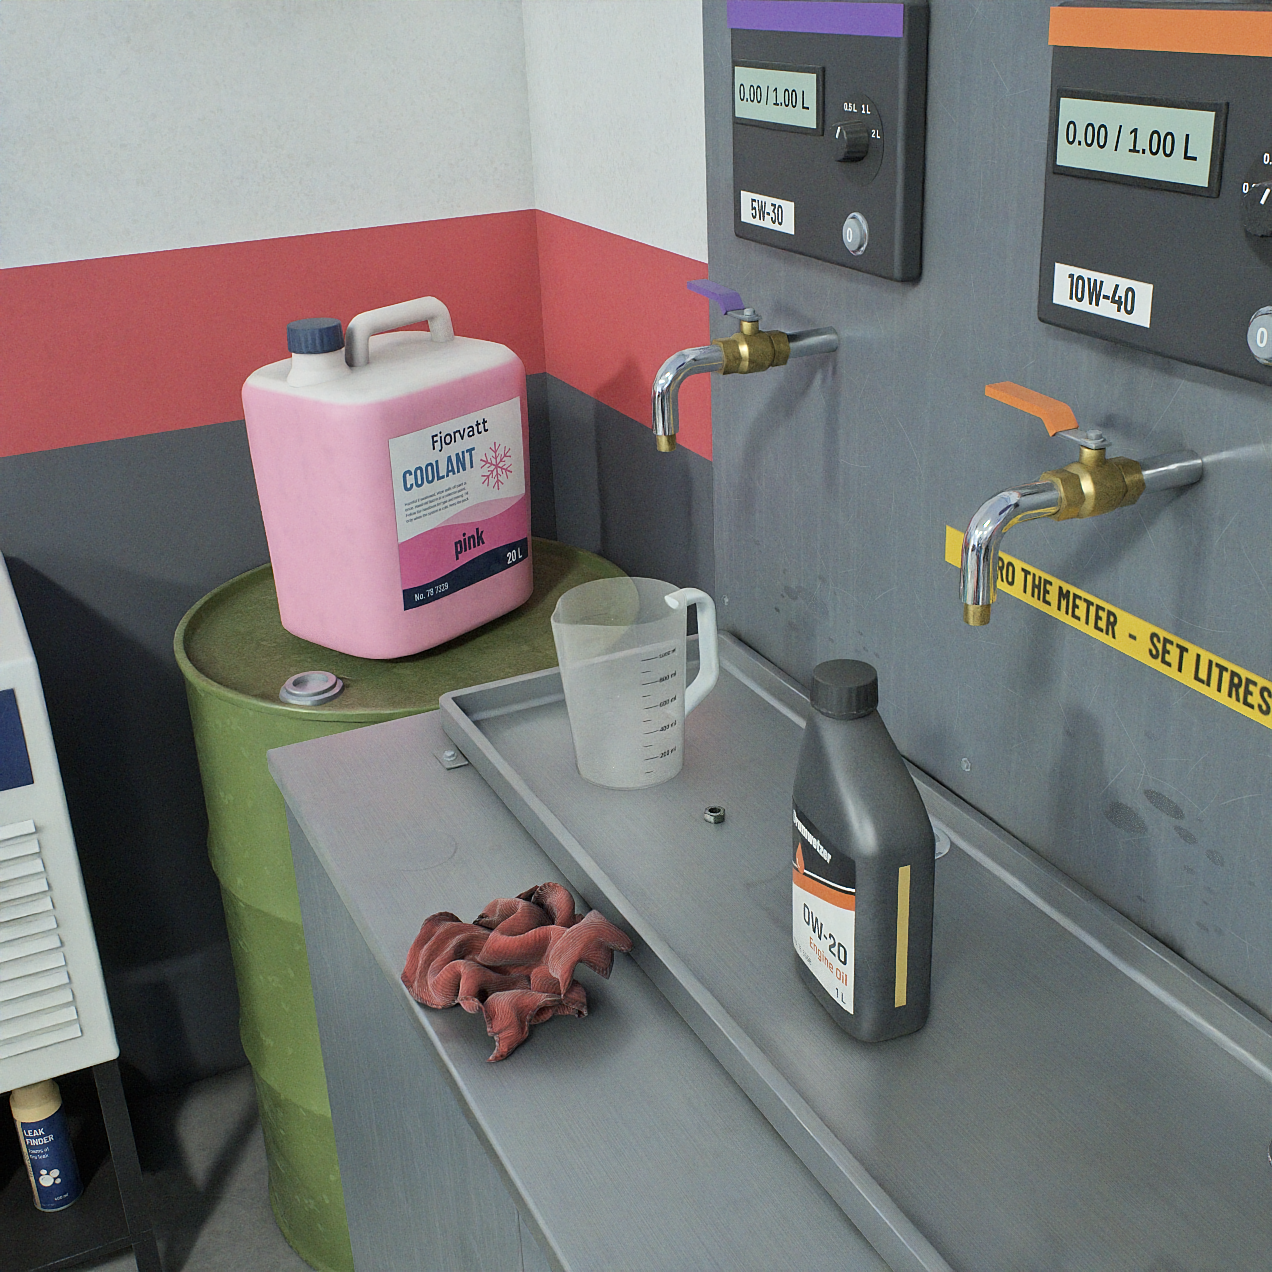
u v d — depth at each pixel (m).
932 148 1.159
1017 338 1.116
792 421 1.429
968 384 1.179
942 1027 1.072
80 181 2.001
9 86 1.930
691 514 2.014
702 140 1.783
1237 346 0.901
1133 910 1.132
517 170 2.243
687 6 1.750
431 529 1.836
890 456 1.295
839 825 1.014
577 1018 1.108
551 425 2.397
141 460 2.155
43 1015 1.896
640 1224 0.928
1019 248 1.094
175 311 2.107
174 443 2.167
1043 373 1.099
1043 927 1.174
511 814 1.373
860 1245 0.906
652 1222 0.929
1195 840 1.057
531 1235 0.987
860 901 1.013
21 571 2.137
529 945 1.131
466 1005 1.081
